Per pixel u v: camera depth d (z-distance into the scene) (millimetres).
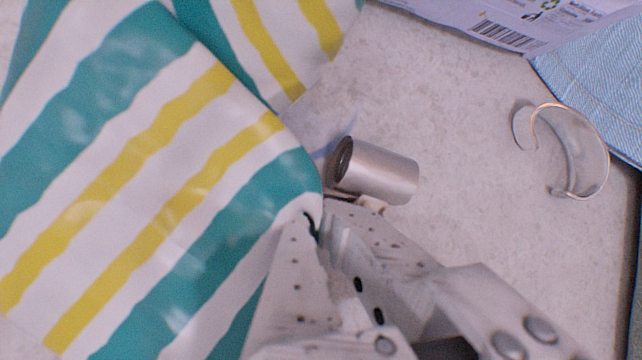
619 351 223
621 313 228
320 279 91
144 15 92
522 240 203
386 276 97
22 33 97
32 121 95
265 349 64
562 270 213
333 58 110
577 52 235
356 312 161
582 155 212
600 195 233
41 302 100
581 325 213
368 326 162
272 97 114
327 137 165
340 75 171
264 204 111
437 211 183
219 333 113
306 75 110
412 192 151
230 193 108
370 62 178
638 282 224
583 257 221
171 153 100
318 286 88
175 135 99
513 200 204
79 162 95
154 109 95
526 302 78
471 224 191
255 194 110
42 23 94
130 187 99
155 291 105
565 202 220
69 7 90
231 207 108
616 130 227
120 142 96
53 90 94
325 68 114
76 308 101
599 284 223
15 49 99
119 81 92
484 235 193
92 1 90
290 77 108
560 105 196
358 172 142
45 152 95
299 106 161
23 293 99
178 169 101
